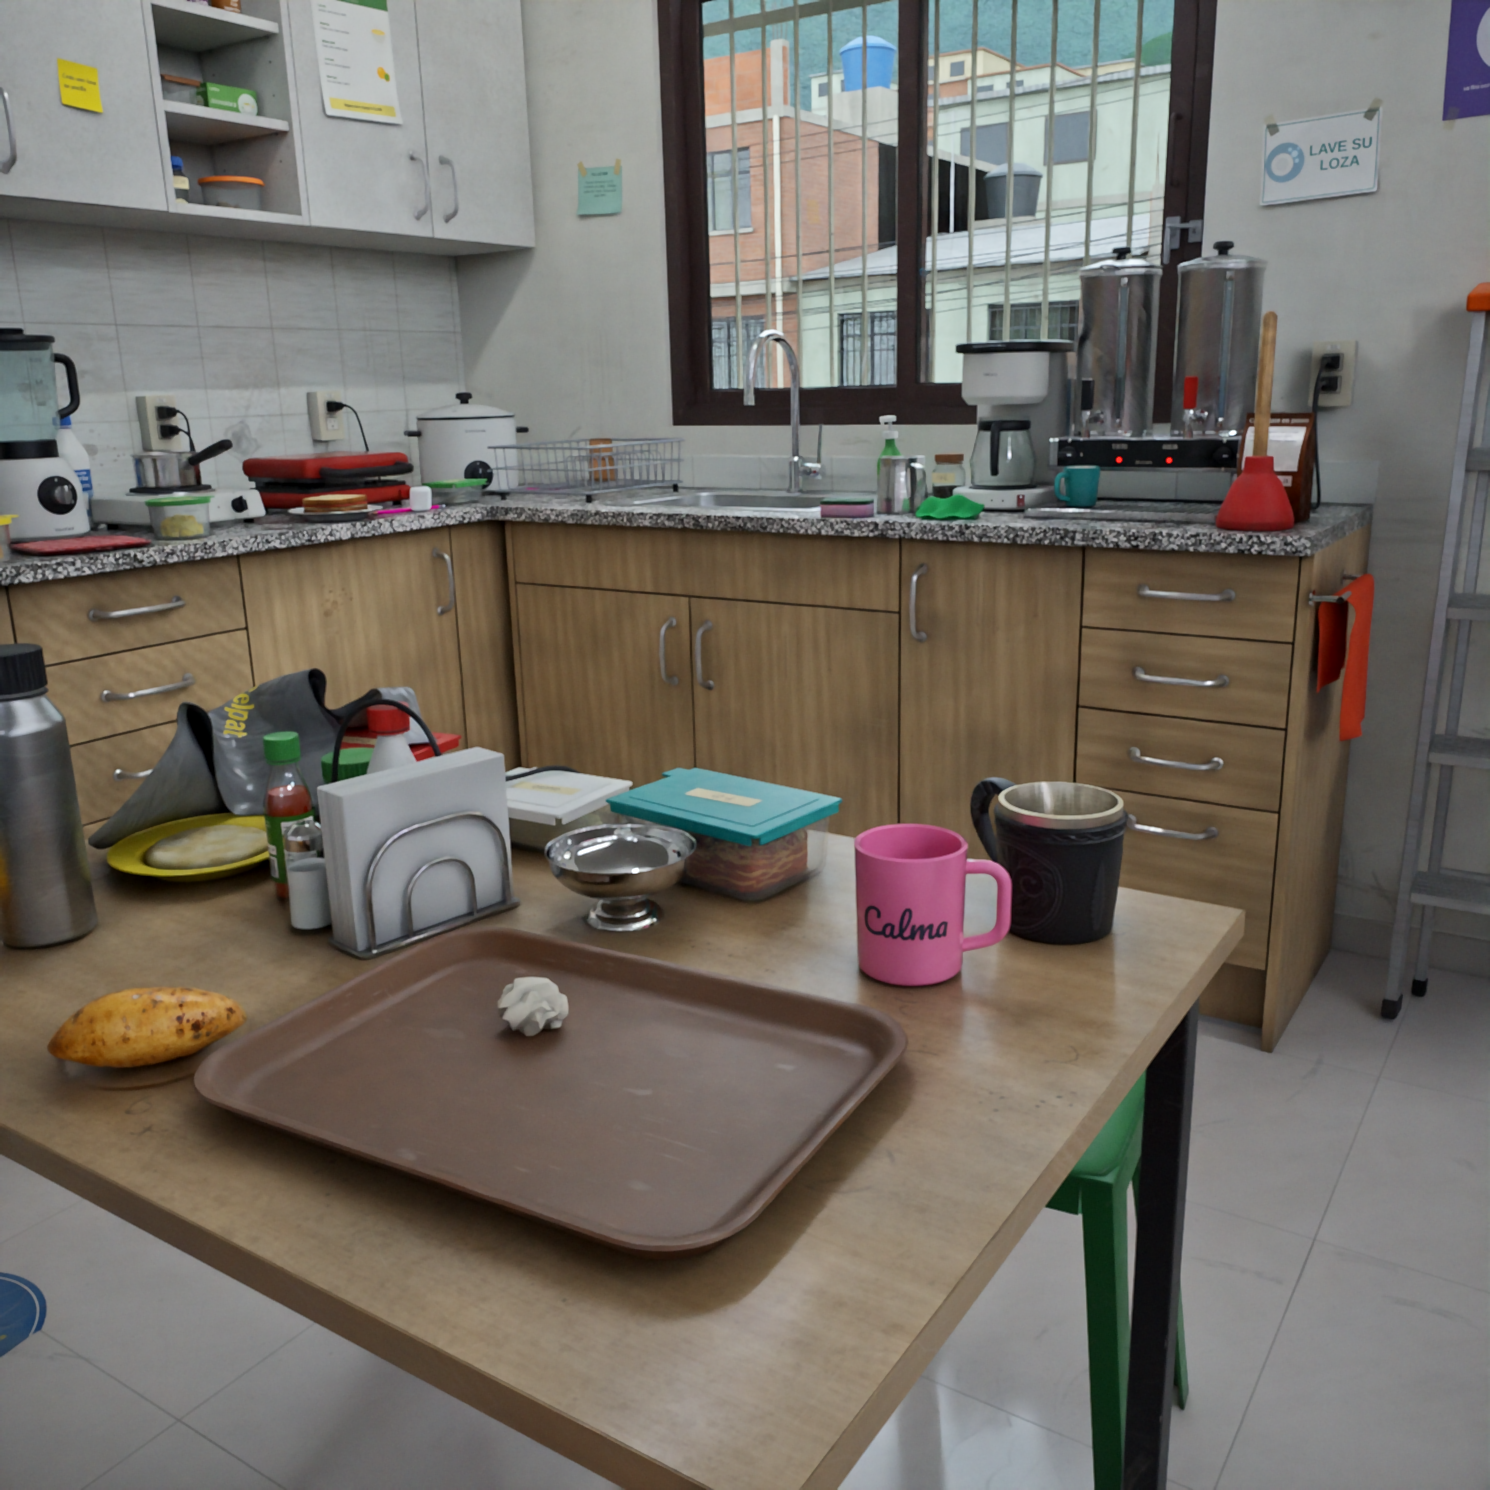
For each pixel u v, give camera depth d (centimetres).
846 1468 55.0
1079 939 100.4
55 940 104.9
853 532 251.4
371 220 301.0
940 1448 149.8
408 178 308.2
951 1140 75.3
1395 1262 178.9
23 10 233.9
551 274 347.3
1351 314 247.9
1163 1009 90.1
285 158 284.7
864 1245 66.4
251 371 315.7
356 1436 153.8
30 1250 189.1
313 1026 88.4
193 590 246.0
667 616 285.3
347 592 275.5
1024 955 99.0
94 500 267.7
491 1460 149.8
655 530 281.8
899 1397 58.8
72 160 244.1
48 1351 168.9
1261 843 226.5
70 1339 171.0
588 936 104.5
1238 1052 234.8
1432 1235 184.2
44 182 240.4
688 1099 79.6
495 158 329.7
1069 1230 187.3
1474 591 238.8
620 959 95.3
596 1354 59.4
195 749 125.7
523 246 342.2
